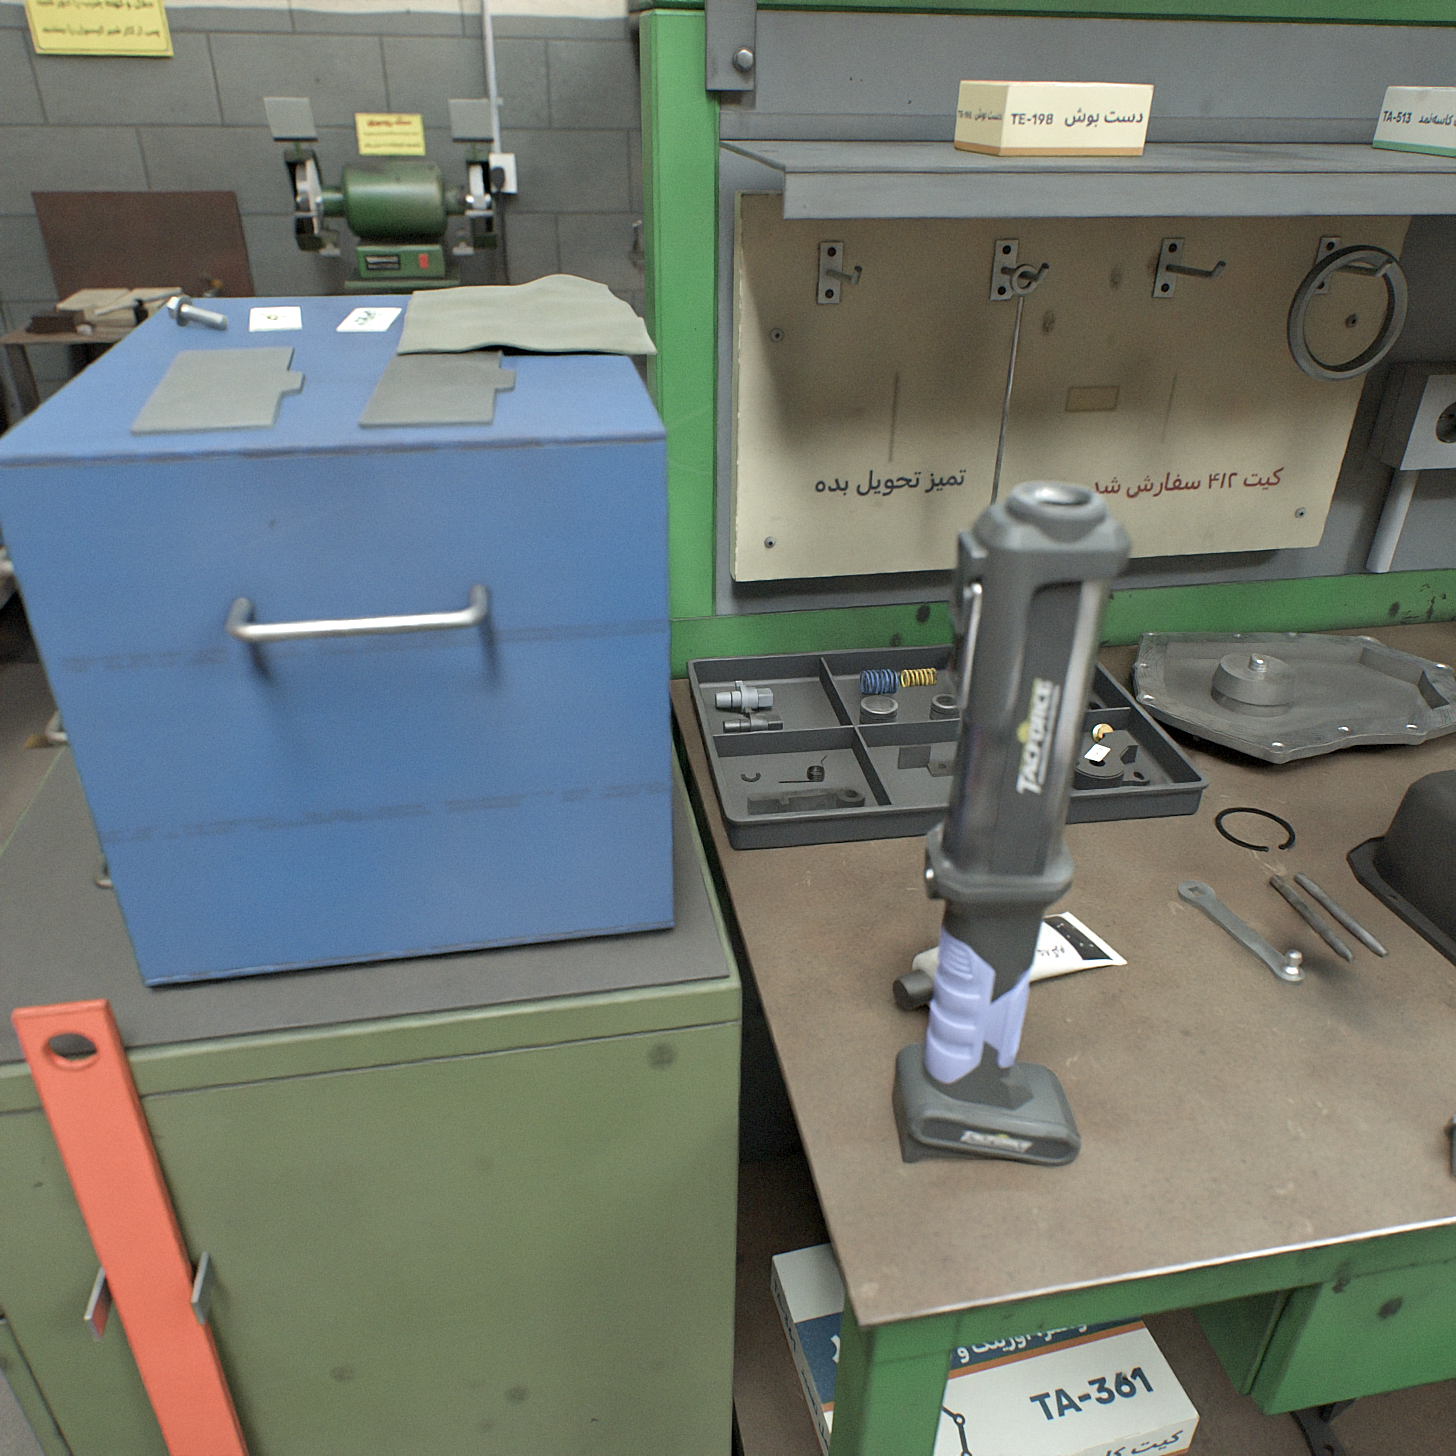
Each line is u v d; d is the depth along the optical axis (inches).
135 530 18.87
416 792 22.26
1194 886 31.41
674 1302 29.11
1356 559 45.41
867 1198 22.84
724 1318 29.83
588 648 21.44
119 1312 24.80
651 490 20.18
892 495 38.88
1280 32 35.26
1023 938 20.95
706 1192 27.27
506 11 112.52
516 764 22.37
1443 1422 45.04
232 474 18.73
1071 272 36.29
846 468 38.10
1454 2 35.63
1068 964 28.05
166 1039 22.48
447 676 21.19
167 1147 23.46
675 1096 25.49
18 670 115.69
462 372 22.59
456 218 120.60
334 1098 23.66
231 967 23.45
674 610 40.80
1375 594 45.64
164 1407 26.38
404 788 22.17
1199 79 35.49
